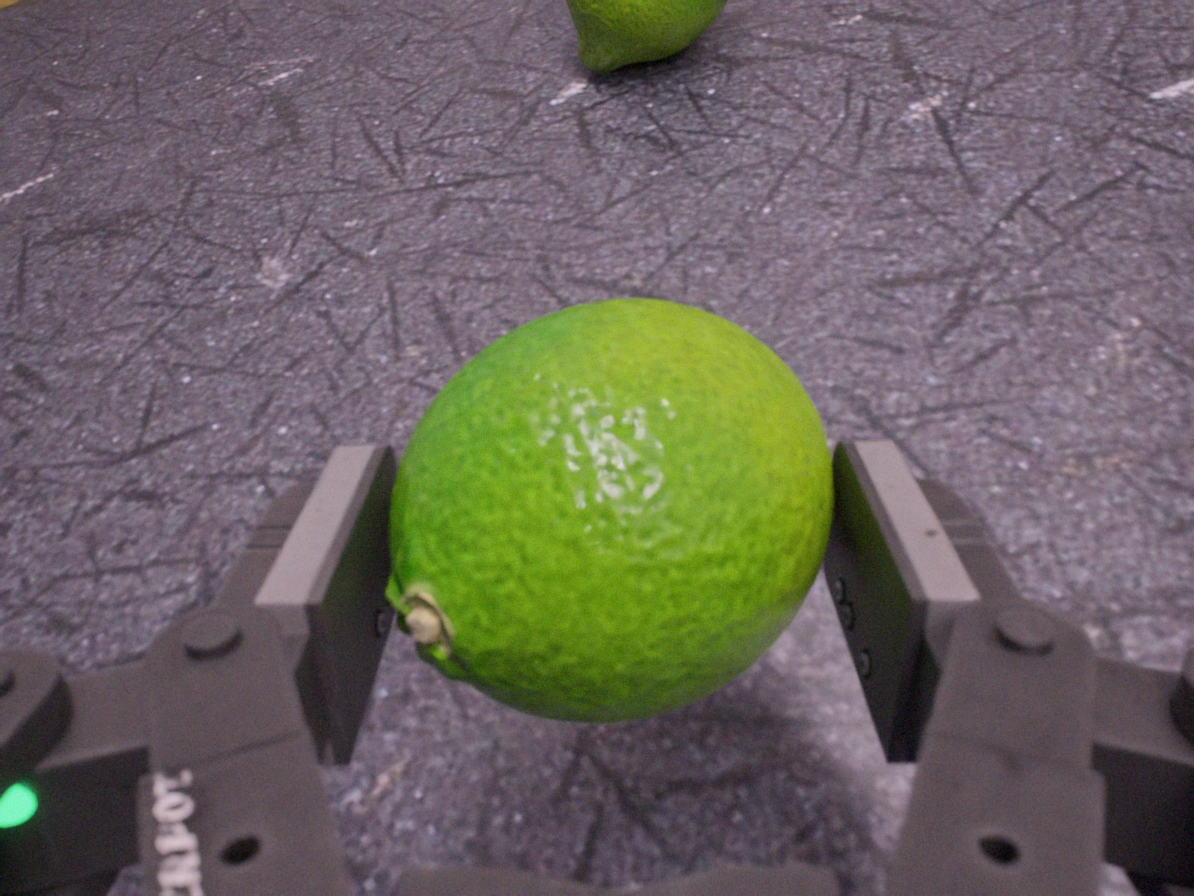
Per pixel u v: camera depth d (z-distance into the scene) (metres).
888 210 0.267
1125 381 0.218
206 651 0.088
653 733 0.184
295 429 0.249
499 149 0.314
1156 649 0.179
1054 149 0.272
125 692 0.092
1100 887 0.060
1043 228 0.253
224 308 0.285
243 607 0.096
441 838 0.178
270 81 0.366
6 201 0.342
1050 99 0.286
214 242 0.307
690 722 0.184
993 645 0.089
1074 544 0.195
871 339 0.238
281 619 0.099
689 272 0.263
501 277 0.274
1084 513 0.199
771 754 0.178
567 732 0.187
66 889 0.090
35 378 0.278
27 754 0.083
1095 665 0.093
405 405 0.249
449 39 0.365
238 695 0.084
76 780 0.086
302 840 0.065
